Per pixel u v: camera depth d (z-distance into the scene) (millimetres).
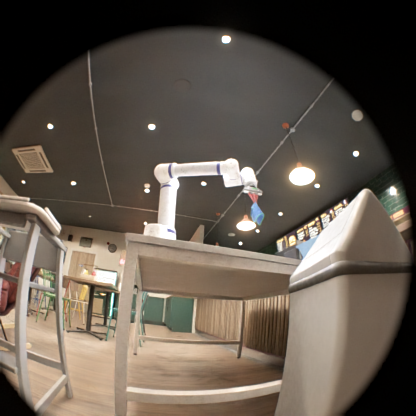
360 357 258
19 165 2927
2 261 613
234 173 1376
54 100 1700
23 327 358
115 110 2140
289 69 1286
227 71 1532
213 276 1145
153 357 1867
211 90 1838
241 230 5781
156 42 1168
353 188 2966
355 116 1474
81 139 2616
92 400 675
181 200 4507
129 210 5127
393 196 1970
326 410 239
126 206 4921
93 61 1279
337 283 335
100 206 4955
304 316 485
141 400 525
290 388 453
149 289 2067
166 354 2093
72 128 2338
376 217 343
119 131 2549
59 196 4403
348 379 248
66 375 633
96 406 629
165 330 4829
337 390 246
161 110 2196
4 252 617
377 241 326
